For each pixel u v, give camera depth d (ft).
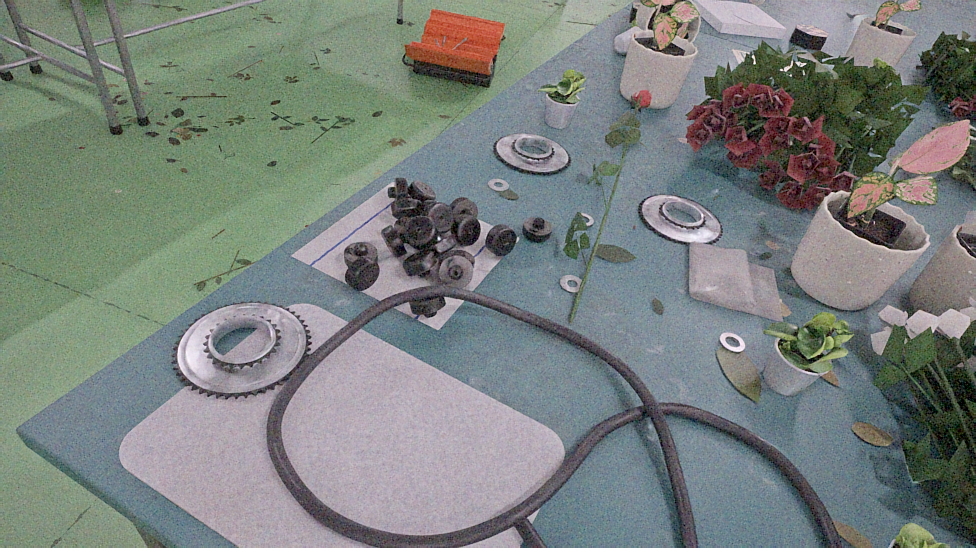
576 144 3.310
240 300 2.088
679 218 2.903
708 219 2.902
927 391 2.260
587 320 2.273
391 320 2.123
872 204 2.351
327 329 2.033
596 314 2.306
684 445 1.910
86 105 7.566
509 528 1.550
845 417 2.101
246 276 2.179
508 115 3.450
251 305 2.039
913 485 1.926
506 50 11.055
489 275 2.382
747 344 2.306
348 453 1.702
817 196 2.983
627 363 2.138
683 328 2.320
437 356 2.032
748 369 2.197
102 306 5.219
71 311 5.129
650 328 2.292
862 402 2.167
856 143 3.302
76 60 8.386
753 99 3.015
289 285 2.177
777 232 2.940
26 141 6.822
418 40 10.784
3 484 3.984
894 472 1.954
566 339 2.161
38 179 6.358
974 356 2.257
